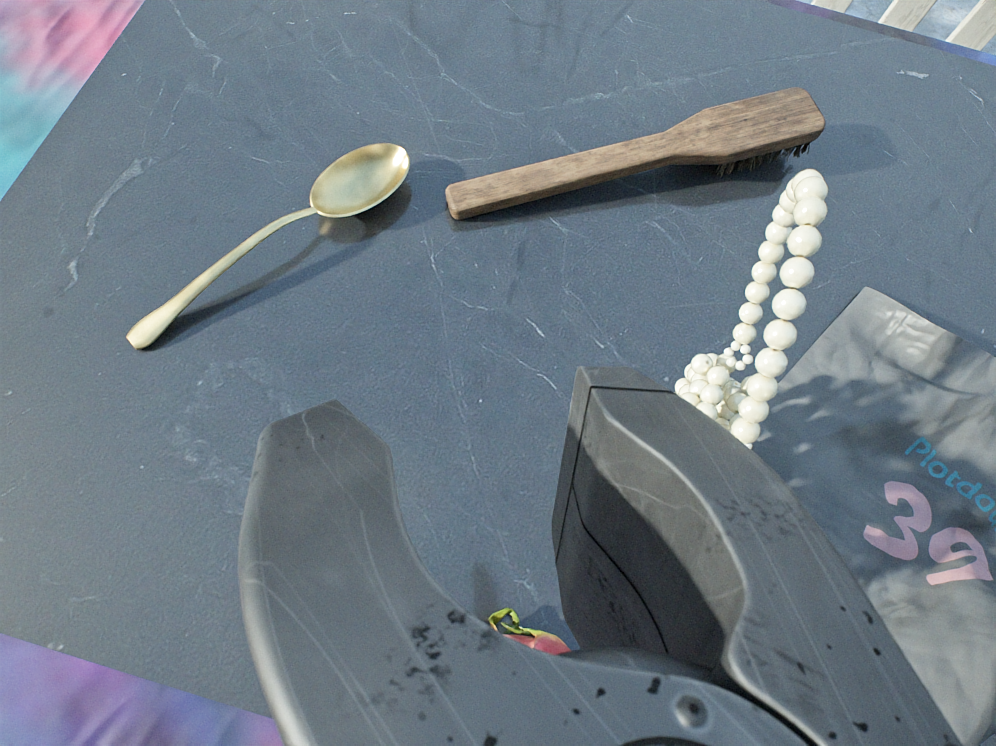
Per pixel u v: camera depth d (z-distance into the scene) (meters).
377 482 0.103
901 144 0.549
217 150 0.489
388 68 0.534
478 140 0.513
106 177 0.472
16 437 0.395
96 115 0.492
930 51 0.598
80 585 0.366
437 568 0.386
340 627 0.079
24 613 0.358
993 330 0.484
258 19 0.544
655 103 0.544
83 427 0.401
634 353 0.452
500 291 0.462
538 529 0.400
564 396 0.435
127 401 0.409
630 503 0.122
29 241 0.447
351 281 0.455
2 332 0.420
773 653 0.079
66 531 0.377
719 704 0.074
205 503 0.389
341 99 0.518
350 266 0.460
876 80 0.577
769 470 0.108
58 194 0.463
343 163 0.476
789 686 0.076
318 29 0.545
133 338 0.419
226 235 0.461
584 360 0.446
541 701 0.073
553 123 0.526
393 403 0.423
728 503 0.100
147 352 0.423
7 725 0.339
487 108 0.526
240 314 0.439
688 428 0.119
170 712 0.348
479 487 0.407
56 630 0.356
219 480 0.395
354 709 0.071
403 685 0.073
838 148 0.541
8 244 0.445
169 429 0.405
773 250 0.314
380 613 0.081
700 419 0.122
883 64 0.586
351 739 0.068
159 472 0.394
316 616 0.081
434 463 0.410
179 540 0.380
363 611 0.081
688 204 0.506
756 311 0.337
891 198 0.525
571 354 0.447
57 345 0.420
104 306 0.433
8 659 0.351
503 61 0.548
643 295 0.470
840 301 0.482
